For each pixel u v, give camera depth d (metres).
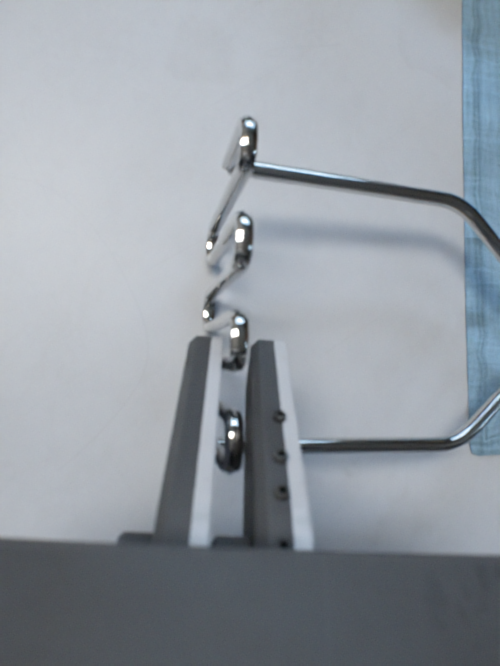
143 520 0.148
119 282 0.150
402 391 0.165
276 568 0.051
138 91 0.155
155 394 0.150
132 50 0.155
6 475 0.141
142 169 0.154
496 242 0.146
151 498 0.148
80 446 0.146
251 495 0.078
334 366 0.161
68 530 0.144
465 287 0.171
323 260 0.163
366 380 0.163
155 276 0.153
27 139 0.148
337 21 0.169
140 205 0.153
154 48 0.157
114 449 0.147
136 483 0.148
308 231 0.162
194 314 0.154
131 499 0.147
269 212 0.160
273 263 0.160
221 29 0.161
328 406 0.160
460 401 0.169
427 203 0.142
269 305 0.159
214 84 0.160
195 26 0.160
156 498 0.149
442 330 0.169
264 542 0.065
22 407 0.143
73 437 0.145
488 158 0.176
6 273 0.145
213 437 0.080
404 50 0.173
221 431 0.153
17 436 0.143
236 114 0.160
